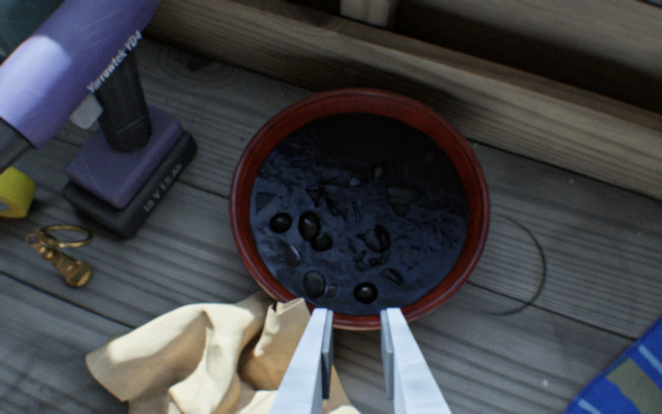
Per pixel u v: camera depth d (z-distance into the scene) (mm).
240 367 395
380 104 422
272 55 469
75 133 476
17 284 426
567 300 422
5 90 290
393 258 386
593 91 465
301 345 155
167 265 432
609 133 404
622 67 429
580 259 434
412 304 371
